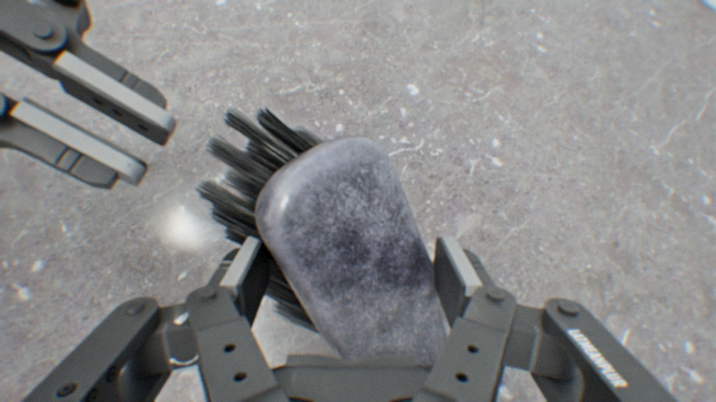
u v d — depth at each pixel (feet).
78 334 0.801
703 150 1.159
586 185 1.067
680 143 1.164
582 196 1.050
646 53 1.333
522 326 0.336
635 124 1.182
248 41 1.204
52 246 0.877
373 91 1.154
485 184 1.042
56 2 0.380
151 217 0.927
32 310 0.813
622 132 1.163
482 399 0.226
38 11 0.359
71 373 0.262
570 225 1.008
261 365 0.251
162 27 1.202
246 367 0.249
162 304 0.841
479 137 1.110
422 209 0.994
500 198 1.027
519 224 0.997
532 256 0.961
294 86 1.139
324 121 1.091
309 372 0.270
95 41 1.156
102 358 0.276
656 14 1.436
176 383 0.776
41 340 0.789
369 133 1.086
